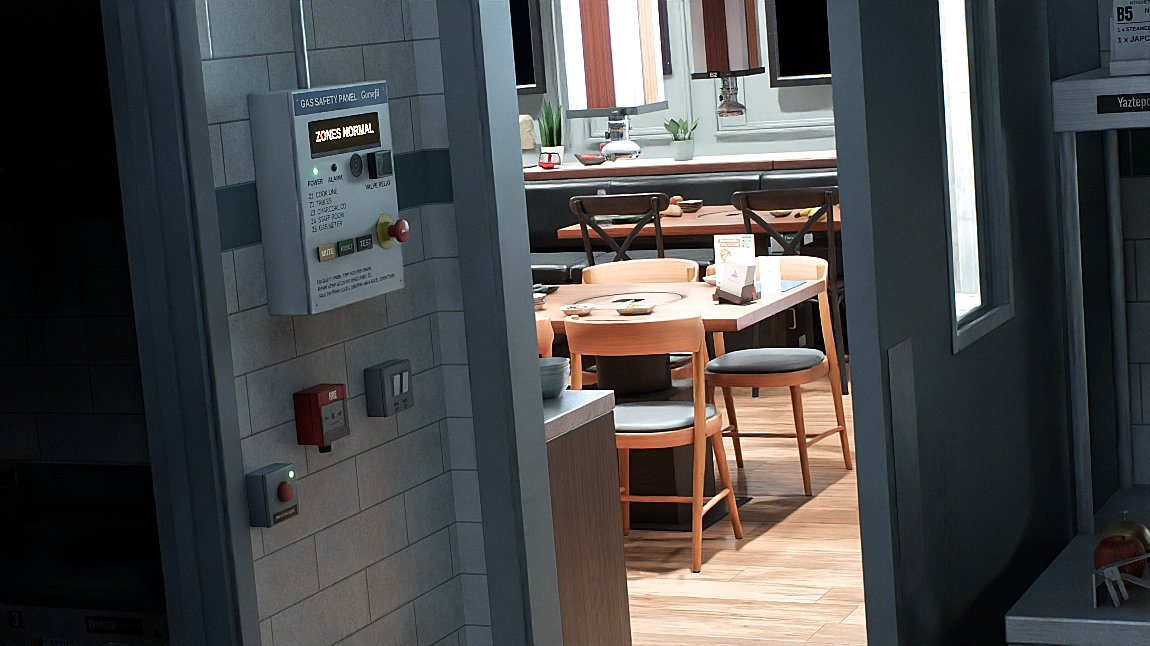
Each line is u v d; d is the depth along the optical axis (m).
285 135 3.456
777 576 6.540
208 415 3.375
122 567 3.852
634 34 7.127
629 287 7.739
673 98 11.995
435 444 4.015
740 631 6.004
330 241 3.540
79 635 3.690
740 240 7.171
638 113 7.128
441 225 3.993
